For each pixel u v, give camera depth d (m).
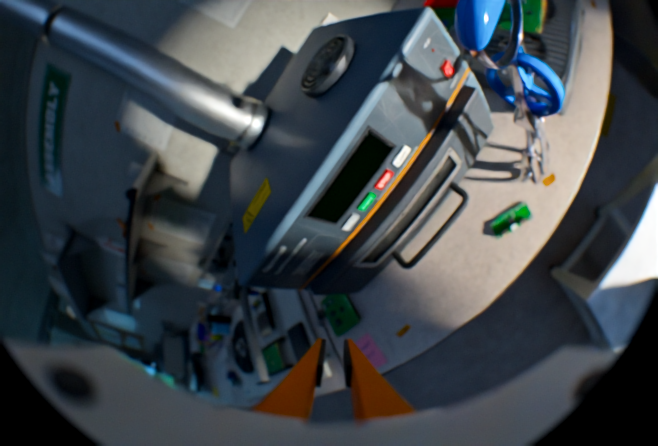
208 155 0.739
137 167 0.581
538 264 0.548
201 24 0.537
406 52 0.185
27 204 0.686
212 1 0.513
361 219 0.273
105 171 0.596
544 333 0.335
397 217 0.259
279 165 0.296
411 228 0.288
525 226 0.201
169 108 0.351
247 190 0.366
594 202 0.393
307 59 0.392
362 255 0.276
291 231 0.239
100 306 0.781
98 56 0.265
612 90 0.336
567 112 0.180
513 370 0.331
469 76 0.232
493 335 0.541
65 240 0.531
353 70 0.238
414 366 0.732
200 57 0.584
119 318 0.972
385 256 0.301
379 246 0.314
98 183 0.598
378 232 0.261
